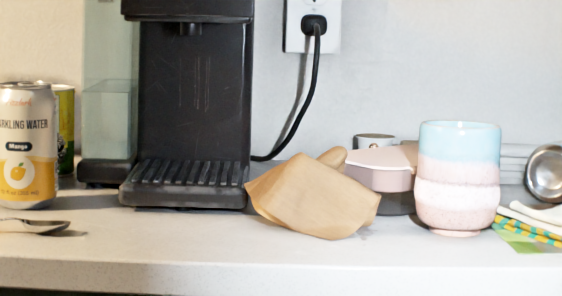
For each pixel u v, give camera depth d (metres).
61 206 0.945
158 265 0.761
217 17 0.916
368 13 1.253
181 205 0.930
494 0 1.253
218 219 0.915
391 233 0.879
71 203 0.961
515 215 0.886
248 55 1.055
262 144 1.276
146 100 1.058
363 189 0.862
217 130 1.064
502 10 1.255
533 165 1.014
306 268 0.764
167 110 1.060
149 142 1.065
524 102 1.273
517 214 0.887
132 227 0.870
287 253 0.799
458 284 0.768
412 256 0.799
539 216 0.852
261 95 1.267
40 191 0.919
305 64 1.262
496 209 0.875
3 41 1.250
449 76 1.267
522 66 1.266
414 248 0.826
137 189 0.926
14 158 0.905
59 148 1.021
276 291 0.766
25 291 0.784
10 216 0.892
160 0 0.908
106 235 0.836
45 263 0.760
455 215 0.853
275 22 1.253
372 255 0.799
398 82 1.267
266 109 1.269
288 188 0.869
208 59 1.052
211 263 0.763
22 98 0.900
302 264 0.766
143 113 1.061
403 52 1.261
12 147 0.904
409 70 1.265
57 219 0.889
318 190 0.868
